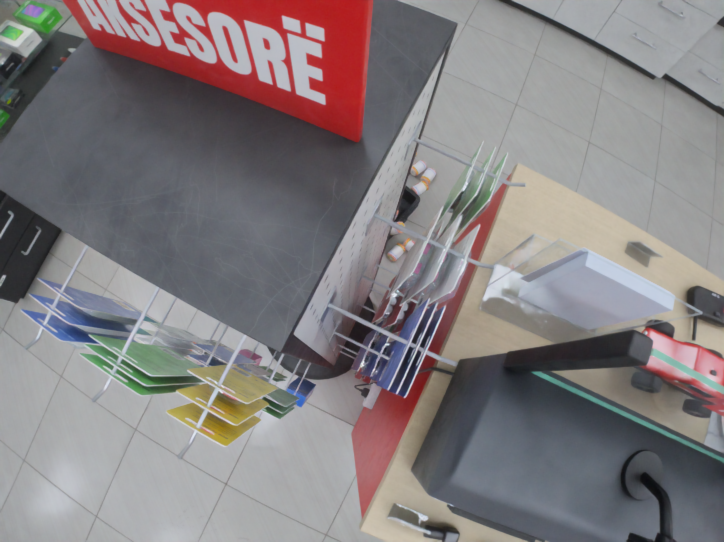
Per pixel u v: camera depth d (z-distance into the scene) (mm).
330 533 1432
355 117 235
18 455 1418
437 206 1795
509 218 705
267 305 233
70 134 258
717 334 668
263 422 1530
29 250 1442
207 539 1397
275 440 1515
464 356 639
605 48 2112
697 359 544
